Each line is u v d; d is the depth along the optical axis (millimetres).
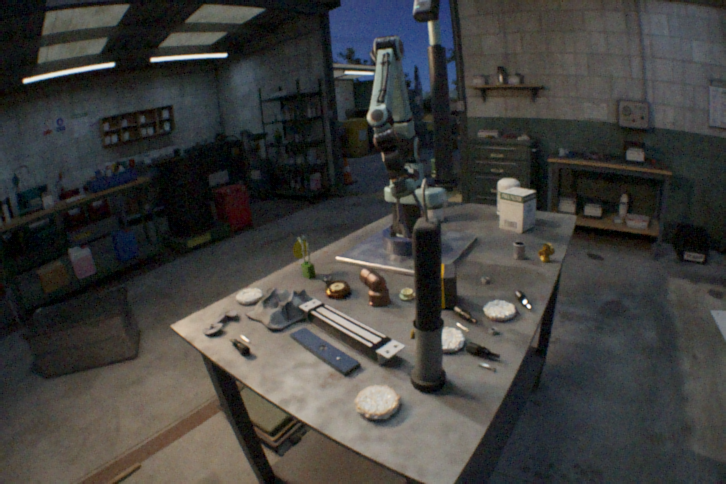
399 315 778
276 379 601
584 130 3070
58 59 3346
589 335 1819
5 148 3476
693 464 818
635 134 2754
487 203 3493
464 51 3541
